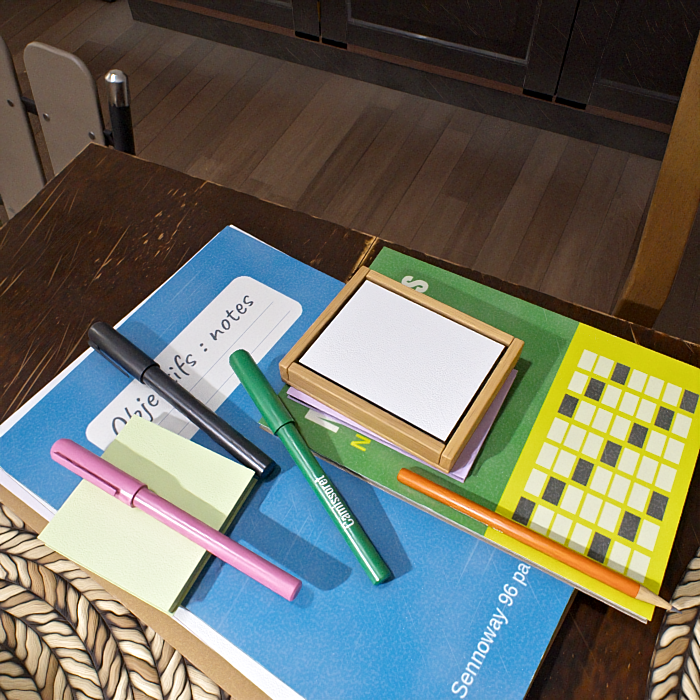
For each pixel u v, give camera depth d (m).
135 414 0.374
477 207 1.537
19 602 0.338
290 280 0.429
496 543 0.327
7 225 0.496
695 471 0.372
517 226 1.501
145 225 0.492
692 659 0.315
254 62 1.880
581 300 1.380
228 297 0.422
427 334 0.370
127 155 0.536
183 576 0.312
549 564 0.317
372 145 1.668
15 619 0.333
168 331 0.407
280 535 0.333
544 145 1.649
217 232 0.485
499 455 0.350
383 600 0.314
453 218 1.521
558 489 0.339
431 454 0.332
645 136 1.572
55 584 0.343
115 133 0.591
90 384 0.386
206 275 0.433
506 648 0.301
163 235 0.485
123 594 0.333
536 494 0.337
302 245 0.476
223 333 0.406
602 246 1.460
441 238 1.488
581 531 0.326
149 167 0.527
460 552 0.327
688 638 0.320
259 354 0.396
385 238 1.493
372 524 0.335
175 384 0.371
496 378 0.351
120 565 0.315
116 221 0.495
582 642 0.325
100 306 0.451
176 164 1.652
